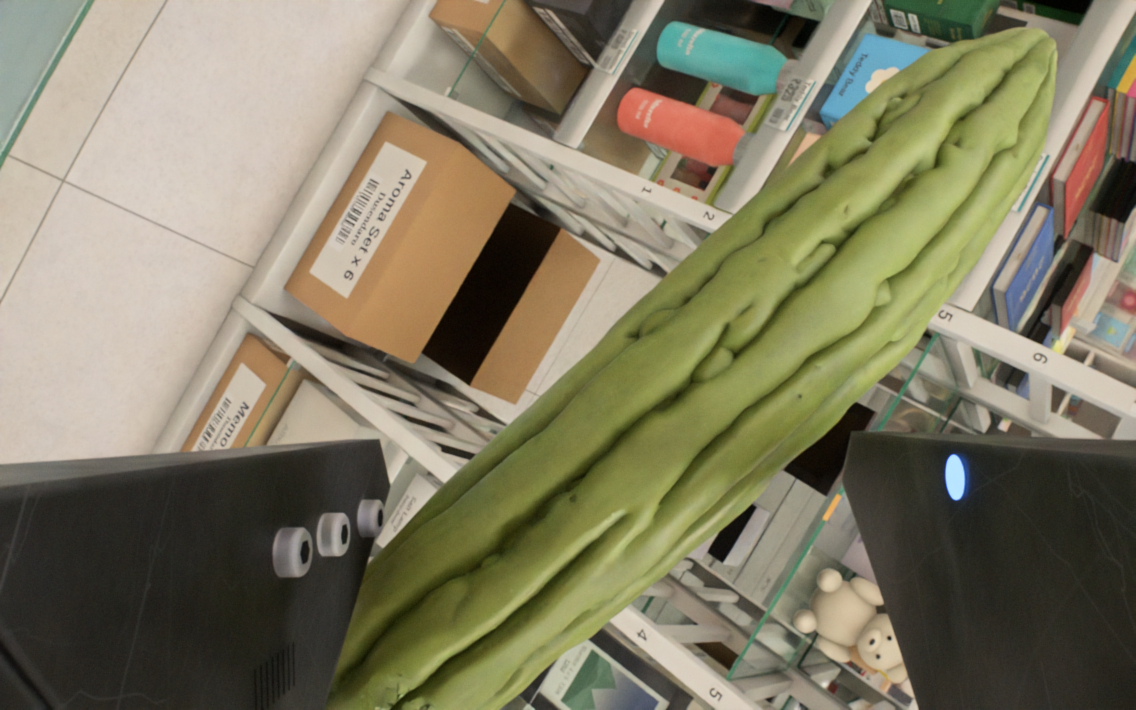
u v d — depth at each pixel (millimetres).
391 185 1366
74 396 1287
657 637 895
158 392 1398
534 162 1304
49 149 1097
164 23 1136
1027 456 75
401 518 1159
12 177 1077
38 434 1267
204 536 77
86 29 1062
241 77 1258
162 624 69
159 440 1432
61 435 1298
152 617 67
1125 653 59
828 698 1046
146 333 1334
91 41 1074
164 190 1250
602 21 1259
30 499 53
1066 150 833
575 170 1126
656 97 1134
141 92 1157
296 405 1324
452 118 1285
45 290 1180
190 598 74
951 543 93
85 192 1162
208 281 1375
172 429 1421
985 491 84
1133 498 58
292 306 1465
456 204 1367
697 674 863
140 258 1270
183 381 1424
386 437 1297
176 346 1385
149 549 67
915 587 105
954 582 92
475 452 1365
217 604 79
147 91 1163
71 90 1084
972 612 87
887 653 888
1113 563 61
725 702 841
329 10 1313
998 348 801
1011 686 78
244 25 1224
